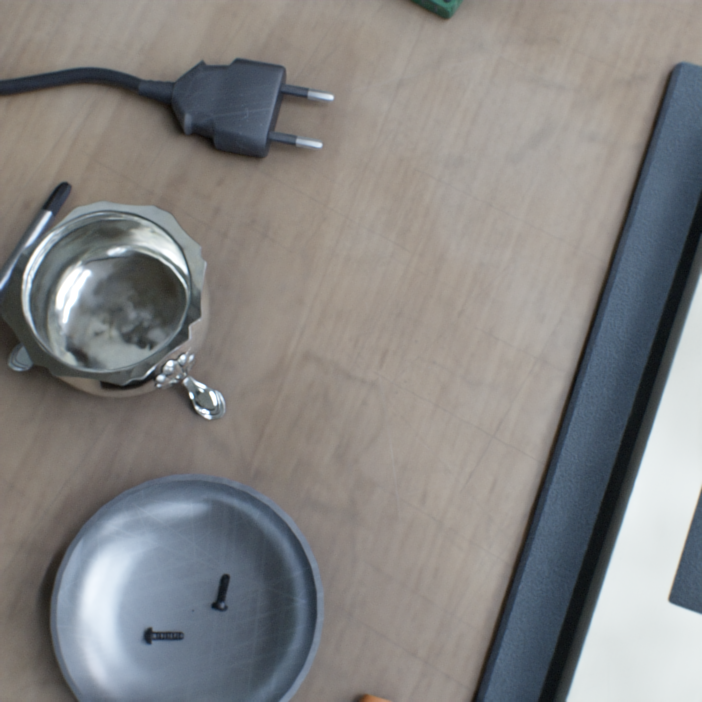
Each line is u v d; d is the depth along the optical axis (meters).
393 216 0.451
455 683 0.408
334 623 0.414
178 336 0.395
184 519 0.415
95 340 0.432
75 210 0.407
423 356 0.437
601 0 0.471
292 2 0.474
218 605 0.404
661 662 0.389
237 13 0.473
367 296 0.443
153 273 0.437
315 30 0.471
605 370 0.428
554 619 0.407
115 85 0.461
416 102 0.462
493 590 0.416
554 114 0.459
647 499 0.401
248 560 0.413
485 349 0.437
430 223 0.450
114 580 0.411
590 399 0.425
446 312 0.441
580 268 0.444
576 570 0.411
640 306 0.433
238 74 0.452
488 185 0.453
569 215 0.449
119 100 0.465
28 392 0.438
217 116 0.448
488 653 0.411
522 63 0.465
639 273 0.436
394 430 0.431
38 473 0.430
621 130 0.457
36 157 0.460
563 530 0.414
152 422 0.434
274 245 0.449
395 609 0.415
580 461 0.420
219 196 0.455
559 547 0.413
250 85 0.451
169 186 0.456
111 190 0.456
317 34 0.470
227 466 0.429
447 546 0.420
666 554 0.397
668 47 0.465
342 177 0.455
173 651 0.406
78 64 0.470
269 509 0.406
